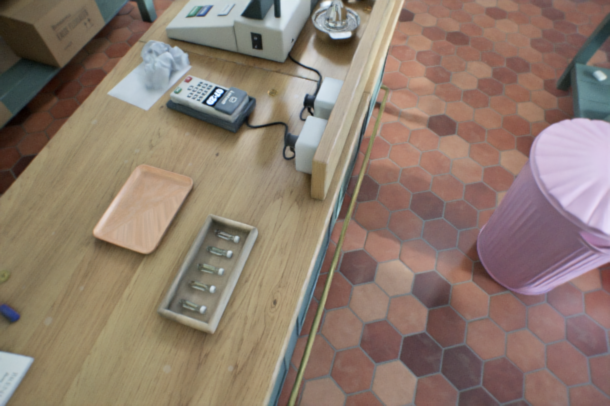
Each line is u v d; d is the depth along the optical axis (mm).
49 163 825
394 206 1857
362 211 1840
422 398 1416
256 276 694
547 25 2671
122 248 721
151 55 966
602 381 1453
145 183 795
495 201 1880
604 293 1635
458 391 1430
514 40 2568
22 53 2077
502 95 2278
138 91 943
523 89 2310
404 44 2522
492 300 1617
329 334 1536
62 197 779
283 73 988
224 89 893
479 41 2552
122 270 698
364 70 839
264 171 820
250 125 879
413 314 1582
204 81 907
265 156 842
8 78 2022
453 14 2714
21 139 2059
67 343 628
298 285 686
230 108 845
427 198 1884
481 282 1658
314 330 1406
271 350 628
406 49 2492
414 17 2683
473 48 2510
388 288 1639
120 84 956
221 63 1003
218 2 1045
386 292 1630
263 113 910
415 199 1880
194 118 899
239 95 867
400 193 1898
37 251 715
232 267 695
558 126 1303
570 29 2648
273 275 696
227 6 1010
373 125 2137
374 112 2190
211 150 848
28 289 675
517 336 1538
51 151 843
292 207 773
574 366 1477
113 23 2619
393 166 1987
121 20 2637
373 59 977
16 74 2040
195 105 871
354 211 1840
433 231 1788
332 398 1414
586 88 2033
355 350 1505
